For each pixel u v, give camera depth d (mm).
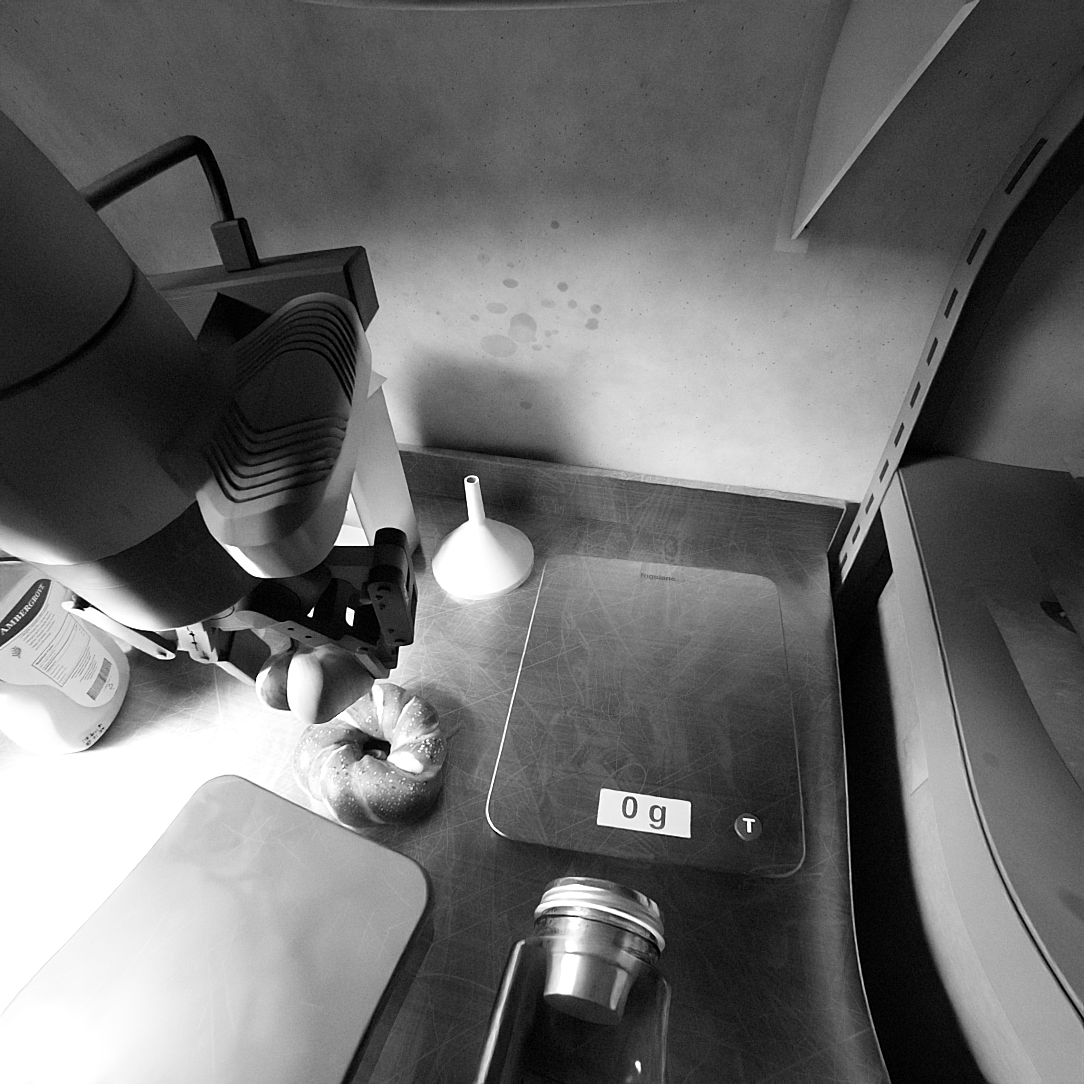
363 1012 267
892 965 430
